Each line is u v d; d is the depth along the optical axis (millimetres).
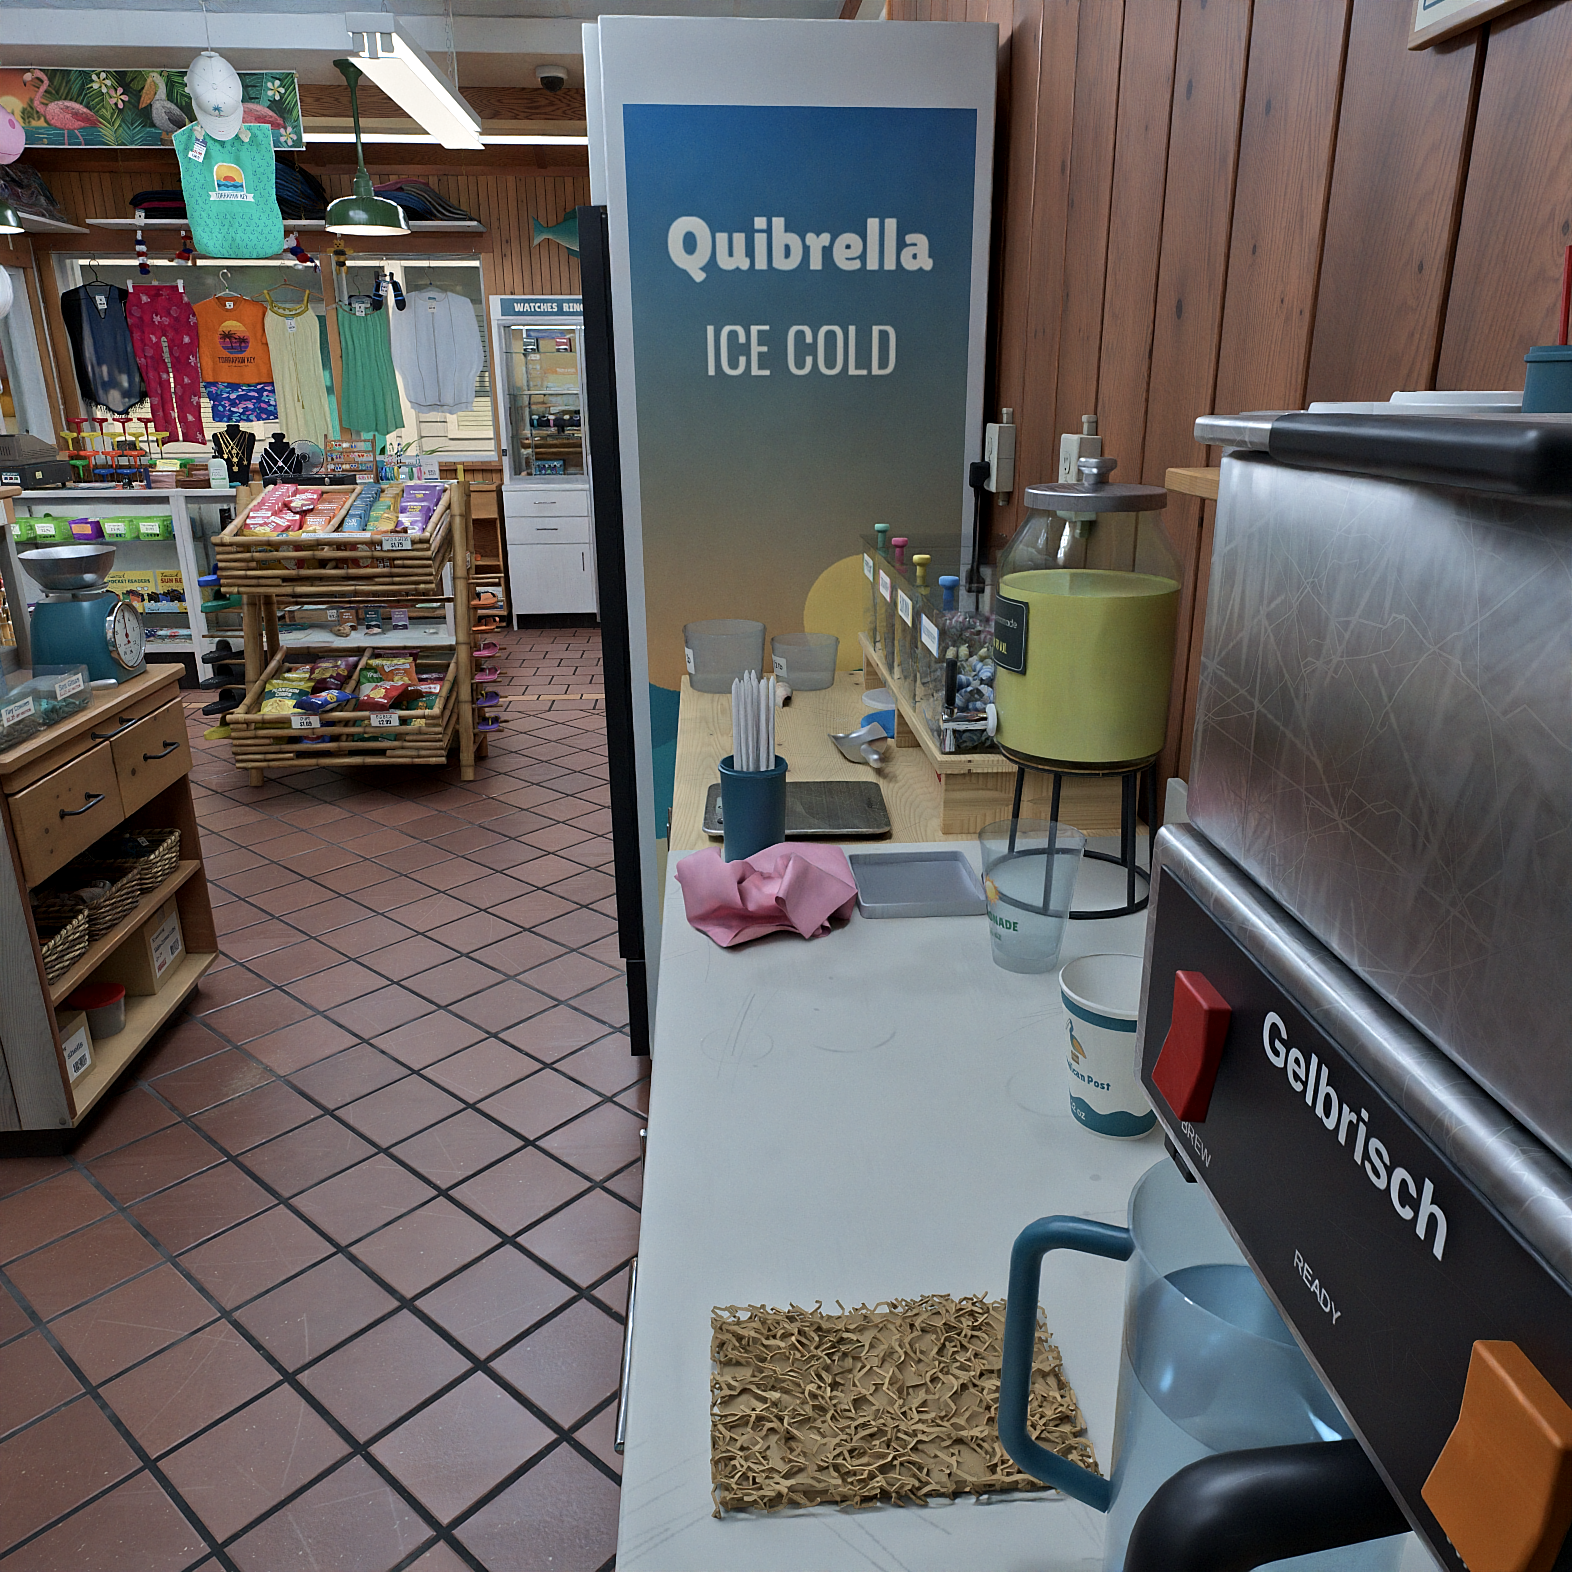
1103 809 1498
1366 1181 202
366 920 3403
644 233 2086
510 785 4540
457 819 4188
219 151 4404
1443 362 894
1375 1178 199
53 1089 2281
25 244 6672
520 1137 2425
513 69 4774
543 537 7206
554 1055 2717
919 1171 823
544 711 5562
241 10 4395
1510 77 812
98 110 4716
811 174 2078
